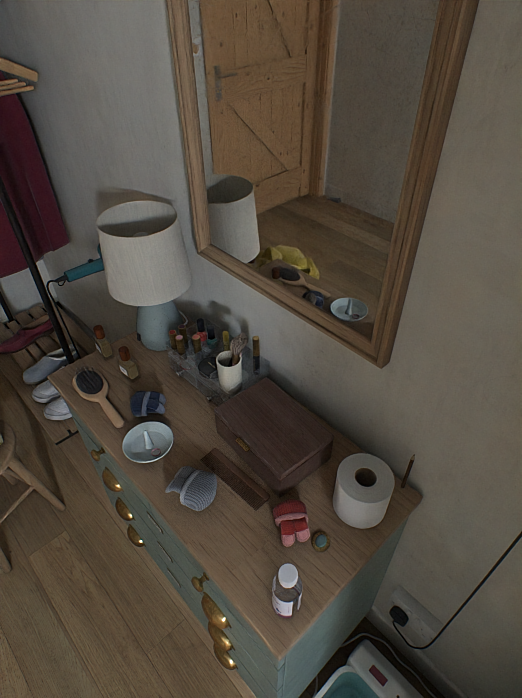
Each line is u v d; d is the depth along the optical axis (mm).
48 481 1920
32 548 1715
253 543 910
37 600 1583
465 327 732
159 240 1065
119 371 1262
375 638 1490
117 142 1285
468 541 978
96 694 1391
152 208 1190
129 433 1085
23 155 1564
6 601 1582
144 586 1614
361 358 953
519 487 806
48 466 1973
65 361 2169
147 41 980
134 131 1191
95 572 1650
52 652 1471
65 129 1501
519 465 783
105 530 1763
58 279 1405
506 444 782
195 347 1187
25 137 1527
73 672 1432
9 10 1391
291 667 965
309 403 1188
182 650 1473
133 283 1109
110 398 1190
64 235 1782
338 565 879
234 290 1198
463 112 584
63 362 2163
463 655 1217
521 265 621
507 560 917
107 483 1304
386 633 1478
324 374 1078
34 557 1691
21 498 1638
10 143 1535
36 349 2279
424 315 780
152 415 1148
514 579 929
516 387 715
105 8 1034
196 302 1394
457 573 1062
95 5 1057
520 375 700
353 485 890
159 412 1124
